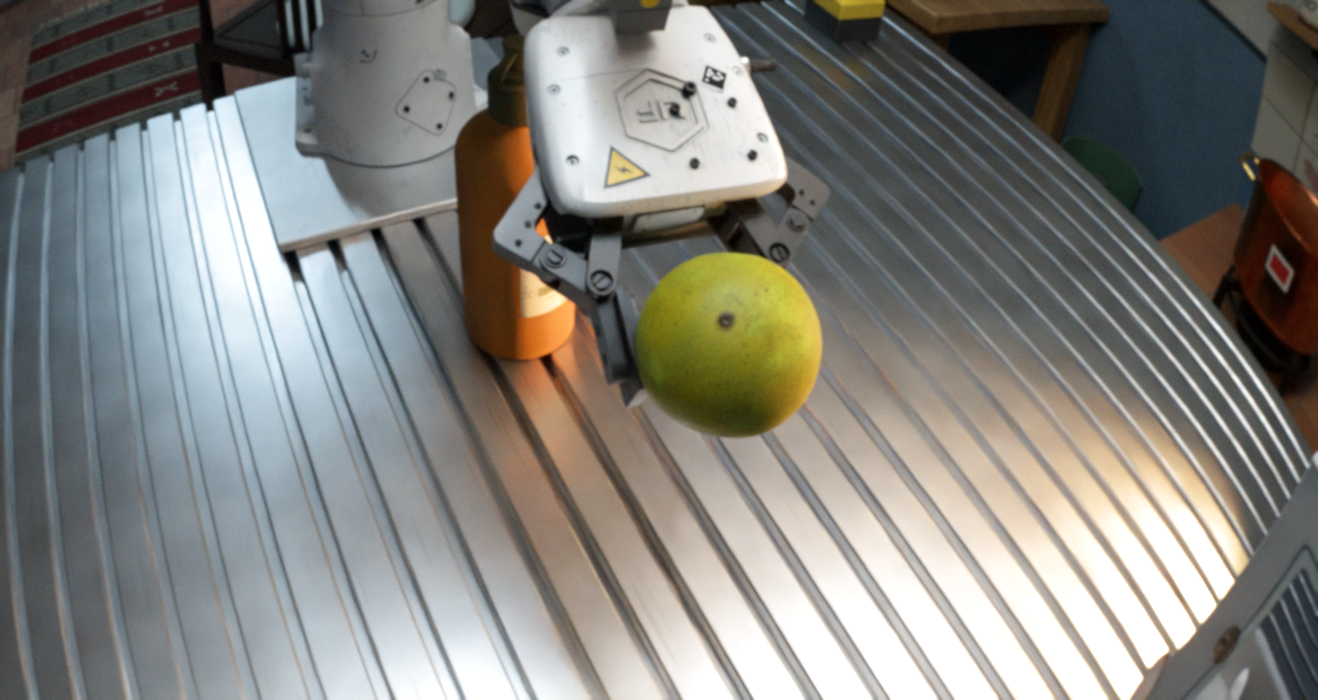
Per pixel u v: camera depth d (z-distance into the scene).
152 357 0.686
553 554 0.589
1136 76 1.718
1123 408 0.691
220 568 0.582
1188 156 1.654
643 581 0.578
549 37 0.408
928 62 1.062
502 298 0.654
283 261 0.764
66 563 0.558
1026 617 0.562
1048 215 0.863
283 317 0.720
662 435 0.657
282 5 1.956
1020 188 0.891
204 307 0.725
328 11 0.763
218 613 0.546
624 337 0.387
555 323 0.684
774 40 1.078
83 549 0.567
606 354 0.392
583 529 0.611
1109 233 0.857
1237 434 0.675
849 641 0.555
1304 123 1.211
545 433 0.654
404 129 0.823
